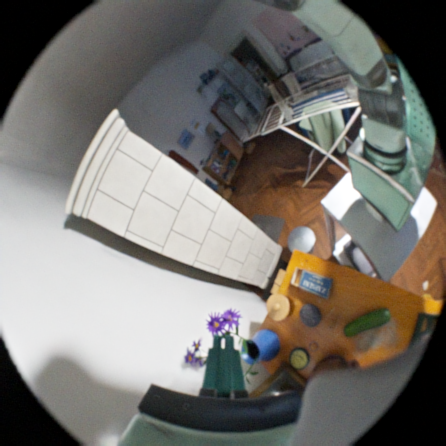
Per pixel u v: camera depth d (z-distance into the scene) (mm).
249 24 1138
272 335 327
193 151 2661
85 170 391
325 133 723
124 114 1722
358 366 85
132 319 318
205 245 844
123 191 537
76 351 110
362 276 223
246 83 2716
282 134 2122
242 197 2445
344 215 370
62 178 937
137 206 588
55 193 549
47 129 417
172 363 254
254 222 1930
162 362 241
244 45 2696
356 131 861
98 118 1287
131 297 406
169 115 2204
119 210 541
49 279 169
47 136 467
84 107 835
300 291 376
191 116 2451
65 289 204
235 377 63
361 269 530
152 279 623
